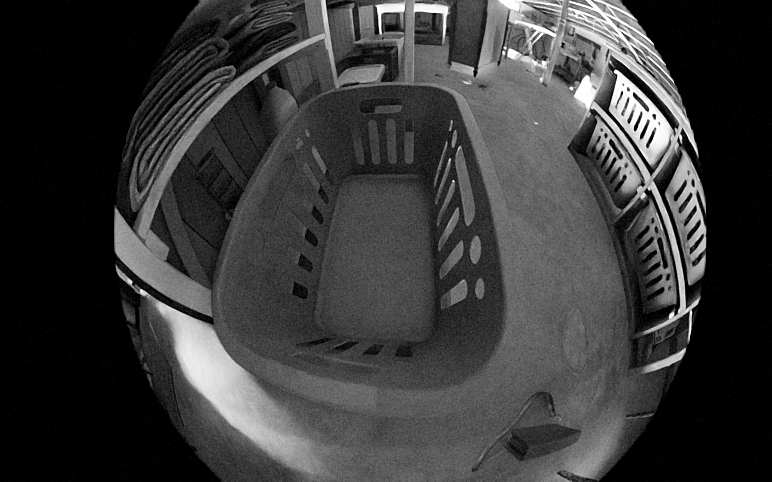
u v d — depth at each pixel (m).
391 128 0.898
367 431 0.327
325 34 0.378
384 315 0.407
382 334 0.386
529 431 0.264
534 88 1.548
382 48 1.093
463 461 0.267
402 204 0.550
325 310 0.405
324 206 0.477
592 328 0.420
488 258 0.204
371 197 0.562
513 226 0.629
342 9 0.963
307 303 0.370
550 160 0.840
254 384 0.338
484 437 0.306
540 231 0.620
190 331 0.341
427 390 0.125
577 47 1.885
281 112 0.451
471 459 0.268
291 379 0.118
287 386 0.113
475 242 0.599
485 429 0.320
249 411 0.275
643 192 0.345
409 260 0.470
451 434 0.323
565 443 0.147
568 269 0.542
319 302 0.412
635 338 0.317
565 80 2.835
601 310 0.445
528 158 0.826
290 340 0.226
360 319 0.400
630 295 0.409
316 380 0.121
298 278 0.350
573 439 0.143
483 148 0.262
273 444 0.231
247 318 0.184
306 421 0.316
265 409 0.302
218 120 0.340
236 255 0.194
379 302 0.421
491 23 1.038
